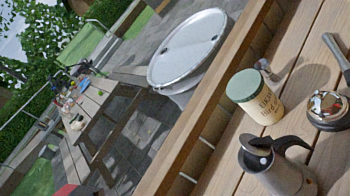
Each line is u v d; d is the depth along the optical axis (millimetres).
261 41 838
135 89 3755
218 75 709
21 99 7450
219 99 689
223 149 653
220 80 689
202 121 657
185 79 1114
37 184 4268
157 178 612
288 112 578
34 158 5532
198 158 702
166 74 1289
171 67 1300
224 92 748
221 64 735
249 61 807
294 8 818
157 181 604
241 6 2934
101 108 2110
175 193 661
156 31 5022
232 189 556
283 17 832
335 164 437
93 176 2911
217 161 641
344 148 443
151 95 2657
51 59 7892
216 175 614
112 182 2450
